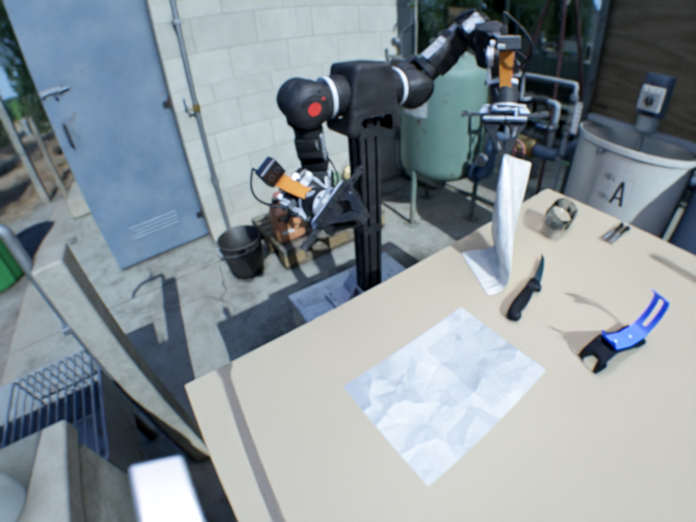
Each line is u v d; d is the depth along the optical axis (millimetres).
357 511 377
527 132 3569
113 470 571
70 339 1673
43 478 399
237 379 559
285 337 634
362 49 2268
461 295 691
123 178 1925
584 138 1243
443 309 663
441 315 651
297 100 625
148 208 2117
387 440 457
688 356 485
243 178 2254
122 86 1669
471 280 726
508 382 512
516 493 370
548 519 335
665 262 707
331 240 2184
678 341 515
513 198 667
